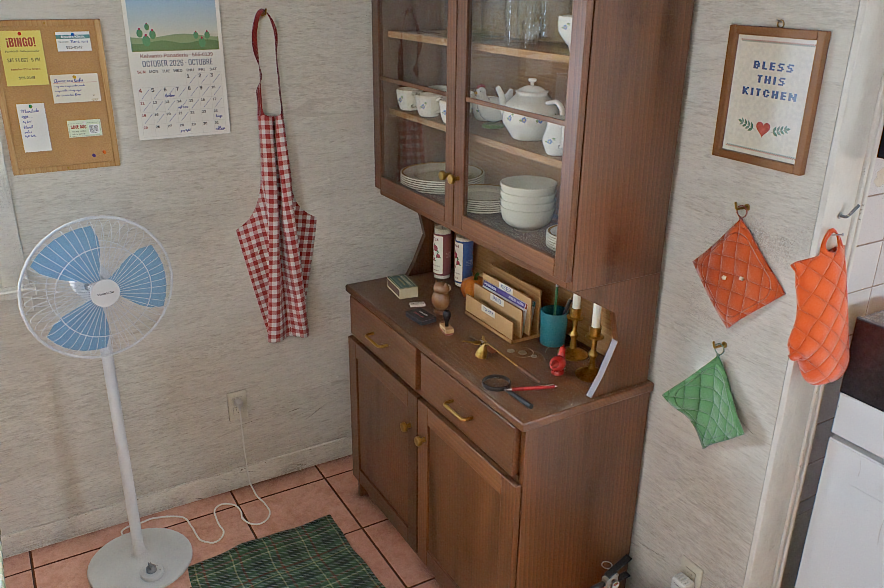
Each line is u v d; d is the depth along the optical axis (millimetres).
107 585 2477
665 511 2106
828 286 1563
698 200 1814
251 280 2739
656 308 1997
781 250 1645
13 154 2227
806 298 1562
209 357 2757
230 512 2851
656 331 2012
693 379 1881
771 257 1669
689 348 1923
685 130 1810
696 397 1899
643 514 2187
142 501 2798
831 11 1458
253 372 2865
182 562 2580
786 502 1853
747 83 1638
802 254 1603
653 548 2176
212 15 2382
